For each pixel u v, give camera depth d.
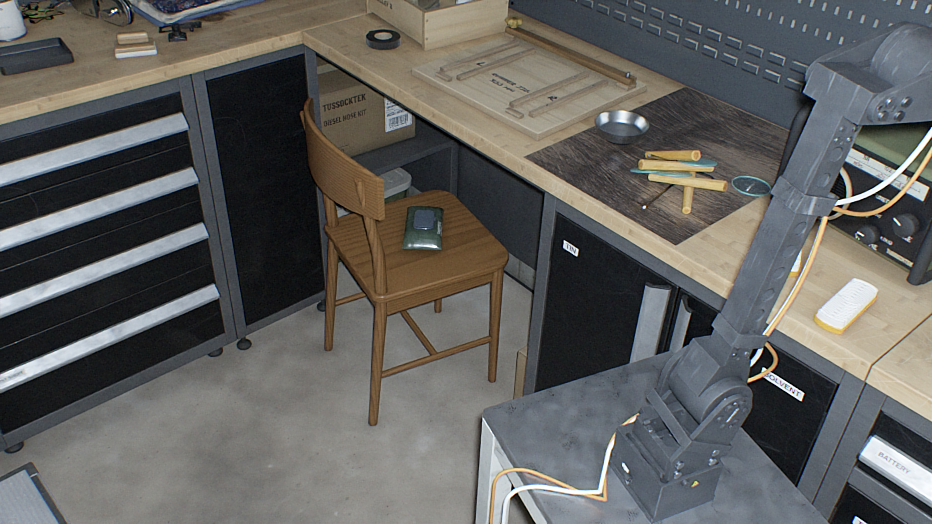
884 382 1.231
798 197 0.808
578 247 1.655
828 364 1.308
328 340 2.558
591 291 1.675
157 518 2.097
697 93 1.927
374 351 2.206
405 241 2.225
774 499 1.033
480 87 1.879
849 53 0.793
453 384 2.489
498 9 2.133
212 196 2.222
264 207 2.349
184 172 2.116
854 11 1.603
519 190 2.678
